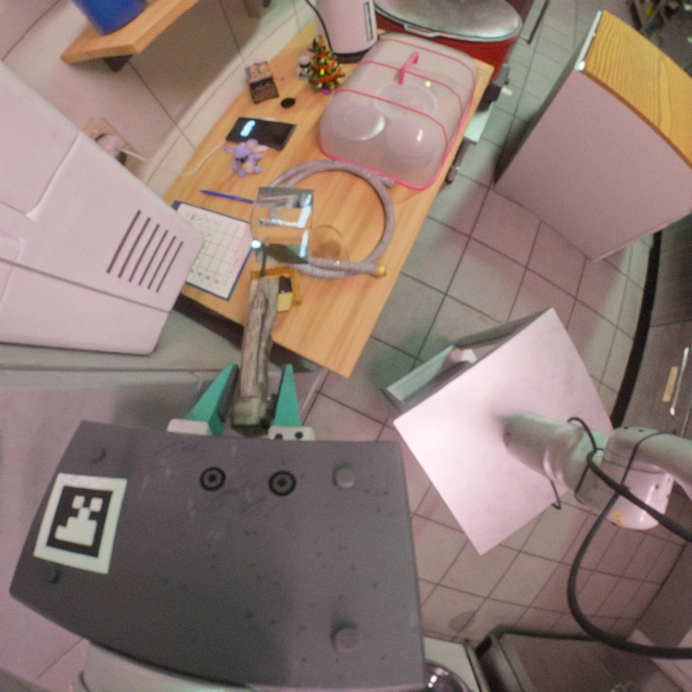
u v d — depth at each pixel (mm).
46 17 144
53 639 111
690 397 729
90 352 157
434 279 1290
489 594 1163
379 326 1288
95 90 303
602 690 558
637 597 1070
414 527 1217
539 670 751
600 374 1215
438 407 538
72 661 133
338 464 89
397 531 74
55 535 59
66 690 116
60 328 125
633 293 1229
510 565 1171
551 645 937
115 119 374
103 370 153
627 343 1215
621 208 870
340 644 50
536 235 1280
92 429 91
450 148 556
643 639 917
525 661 815
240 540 70
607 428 512
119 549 62
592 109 629
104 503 71
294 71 603
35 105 60
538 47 1372
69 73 242
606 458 258
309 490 82
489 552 1185
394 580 63
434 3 615
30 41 151
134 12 187
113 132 362
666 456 174
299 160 579
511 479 519
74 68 243
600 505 243
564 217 1154
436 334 1273
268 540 71
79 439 87
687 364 791
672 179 592
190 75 454
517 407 529
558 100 690
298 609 57
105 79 305
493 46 637
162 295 201
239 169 586
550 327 536
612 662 749
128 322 178
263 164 583
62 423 114
